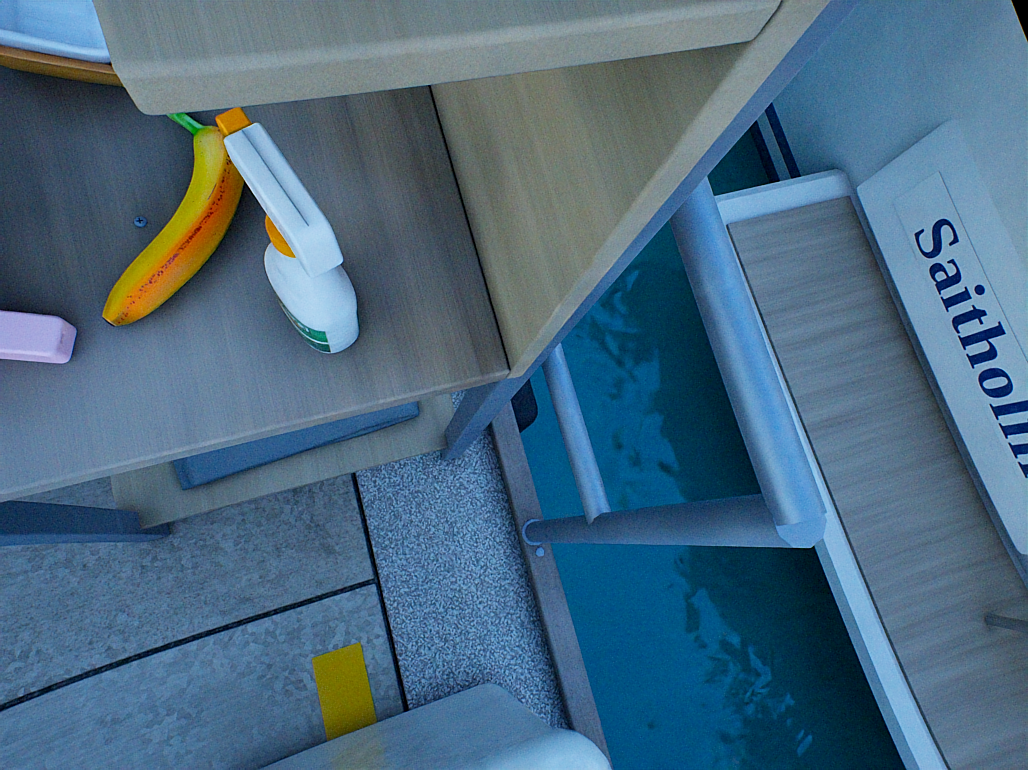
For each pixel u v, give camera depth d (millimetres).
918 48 1577
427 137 678
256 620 1328
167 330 589
